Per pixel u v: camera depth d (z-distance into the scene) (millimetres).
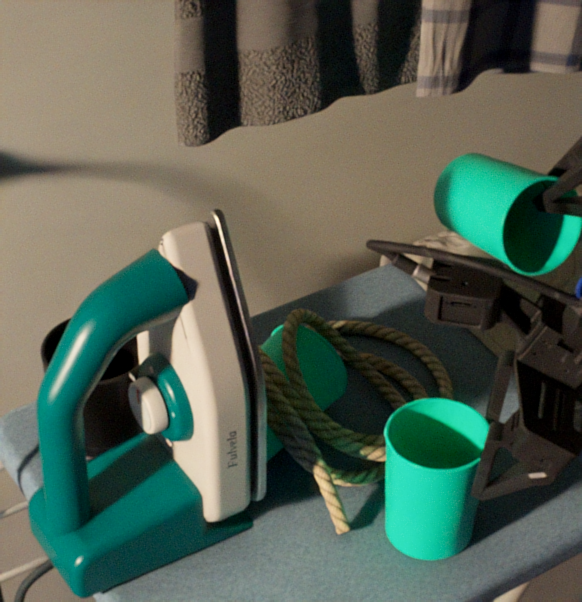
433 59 765
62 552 1001
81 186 1182
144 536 1006
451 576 1034
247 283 1352
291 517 1079
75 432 952
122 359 1147
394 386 1196
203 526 1038
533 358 935
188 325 937
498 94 1400
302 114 994
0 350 1230
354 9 979
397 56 1032
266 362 1096
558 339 922
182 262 926
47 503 995
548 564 1061
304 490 1102
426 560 1046
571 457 899
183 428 984
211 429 968
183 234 924
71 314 1253
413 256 1317
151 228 1250
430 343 1240
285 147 1284
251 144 1260
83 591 1004
